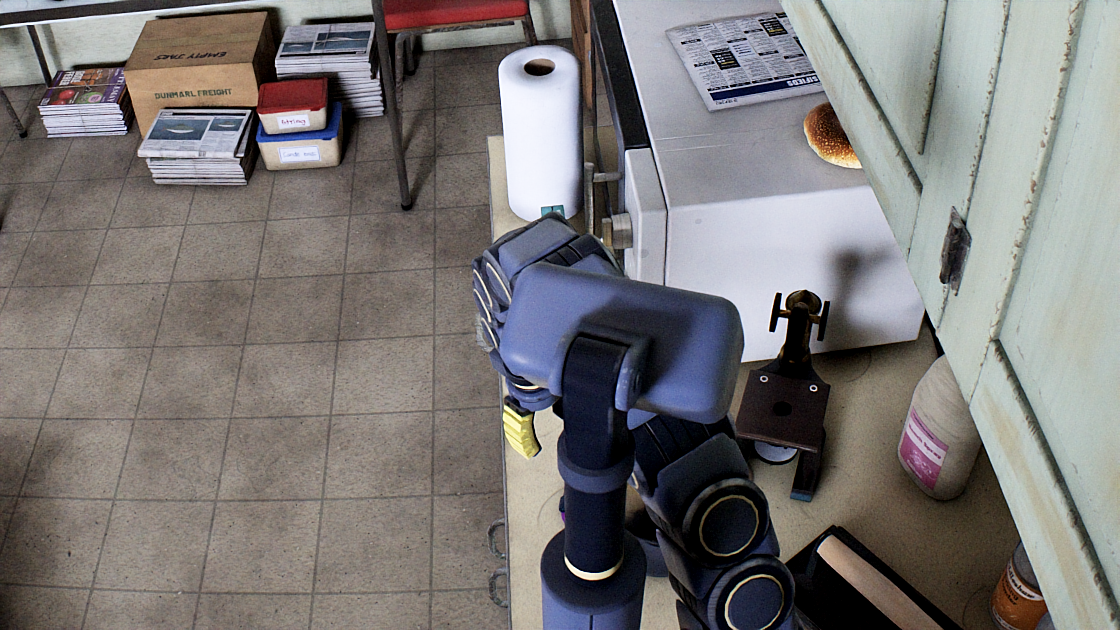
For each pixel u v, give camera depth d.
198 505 2.236
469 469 2.222
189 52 3.352
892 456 1.097
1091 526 0.422
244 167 3.170
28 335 2.755
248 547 2.128
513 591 1.053
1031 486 0.479
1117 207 0.405
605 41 1.421
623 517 0.468
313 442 2.347
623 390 0.409
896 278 1.162
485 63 3.531
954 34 0.575
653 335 0.438
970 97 0.558
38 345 2.719
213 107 3.349
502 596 1.946
